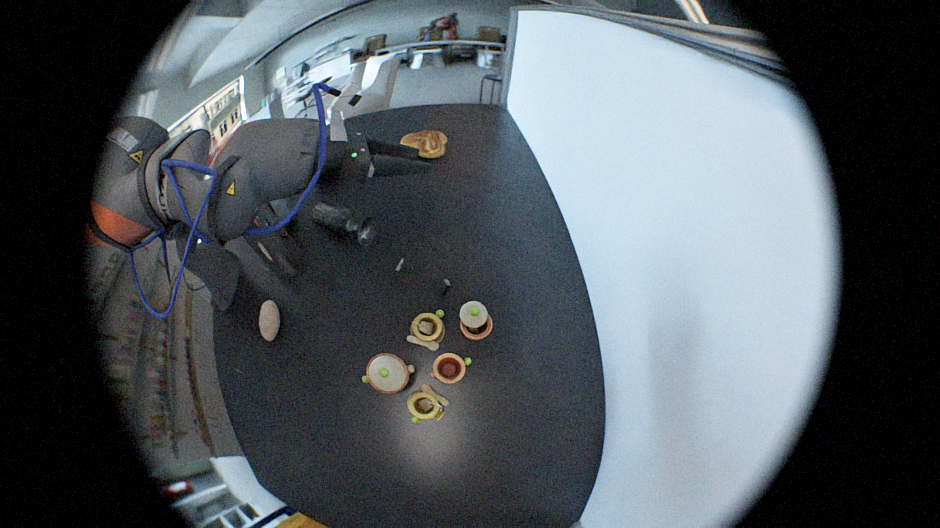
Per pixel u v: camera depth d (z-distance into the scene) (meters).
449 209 0.625
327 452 0.306
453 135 0.798
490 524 0.202
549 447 0.354
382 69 1.527
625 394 0.331
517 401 0.414
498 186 0.674
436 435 0.374
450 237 0.584
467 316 0.438
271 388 0.358
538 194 0.669
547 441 0.363
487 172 0.701
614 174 0.376
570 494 0.247
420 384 0.425
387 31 3.055
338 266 0.535
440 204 0.632
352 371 0.424
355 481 0.271
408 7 2.096
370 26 2.574
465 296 0.517
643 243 0.324
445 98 2.479
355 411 0.381
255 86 1.851
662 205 0.256
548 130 0.620
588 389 0.419
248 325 0.427
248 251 0.540
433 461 0.340
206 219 0.086
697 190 0.154
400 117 0.875
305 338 0.444
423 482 0.305
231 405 0.229
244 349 0.387
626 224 0.369
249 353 0.387
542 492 0.275
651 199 0.283
